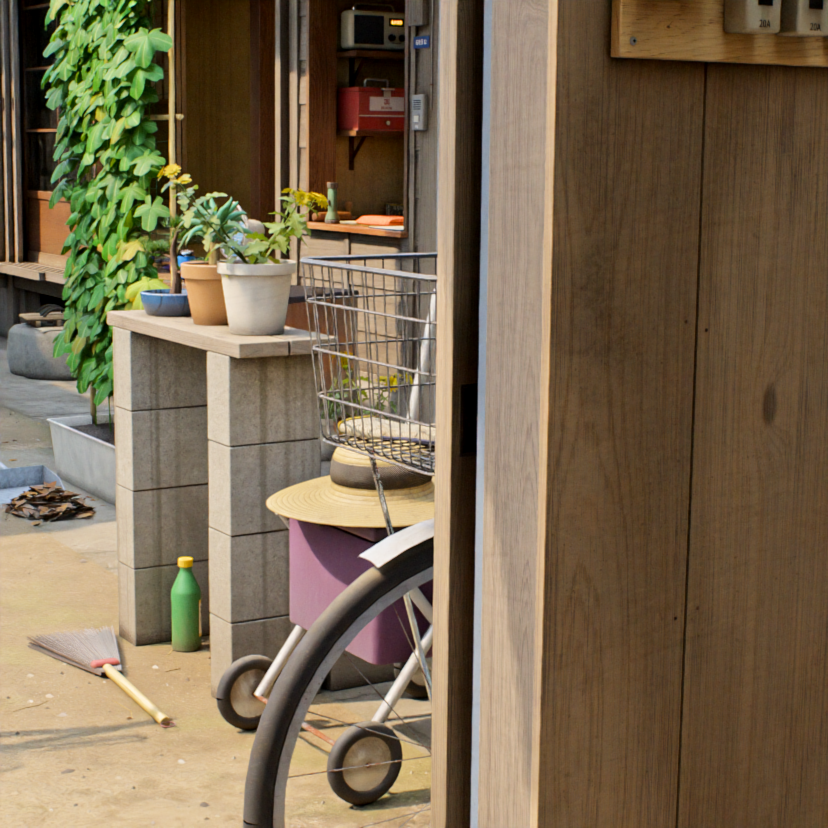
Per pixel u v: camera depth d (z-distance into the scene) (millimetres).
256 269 3370
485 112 1655
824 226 1759
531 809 1680
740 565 1766
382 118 6541
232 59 11039
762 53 1659
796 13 1633
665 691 1737
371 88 6499
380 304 6154
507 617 1690
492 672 1721
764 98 1691
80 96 5382
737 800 1814
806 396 1781
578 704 1679
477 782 1760
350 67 6647
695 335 1692
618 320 1635
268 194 8924
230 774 3101
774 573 1793
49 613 4132
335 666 3565
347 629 2080
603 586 1673
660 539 1703
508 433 1664
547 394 1604
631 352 1649
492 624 1714
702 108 1652
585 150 1585
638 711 1721
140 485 3820
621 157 1609
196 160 11009
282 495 3183
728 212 1688
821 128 1737
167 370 3816
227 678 3285
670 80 1626
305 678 2051
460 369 1713
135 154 5134
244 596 3430
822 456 1806
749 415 1742
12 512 5182
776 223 1724
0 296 9768
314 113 6495
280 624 3481
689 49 1611
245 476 3390
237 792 3016
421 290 5890
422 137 5810
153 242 3824
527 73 1592
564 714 1671
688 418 1699
